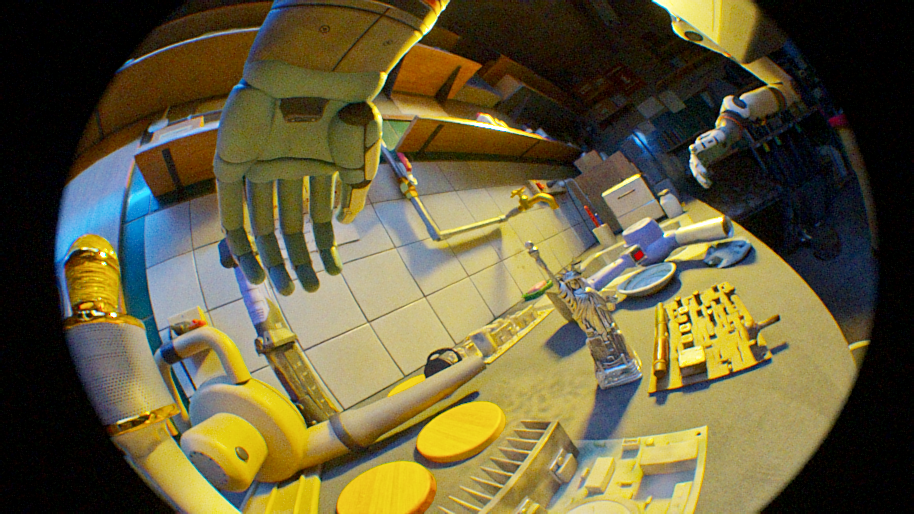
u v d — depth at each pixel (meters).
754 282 0.132
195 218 0.312
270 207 0.113
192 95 0.287
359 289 0.492
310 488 0.111
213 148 0.291
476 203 0.830
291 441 0.144
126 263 0.161
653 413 0.103
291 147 0.088
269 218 0.116
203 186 0.339
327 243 0.157
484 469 0.086
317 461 0.151
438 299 0.591
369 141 0.096
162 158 0.191
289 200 0.122
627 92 1.969
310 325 0.402
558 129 2.001
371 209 0.590
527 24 1.357
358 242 0.535
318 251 0.157
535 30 1.460
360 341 0.446
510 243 0.838
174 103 0.245
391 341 0.482
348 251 0.512
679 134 1.717
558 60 2.047
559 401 0.177
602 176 1.269
